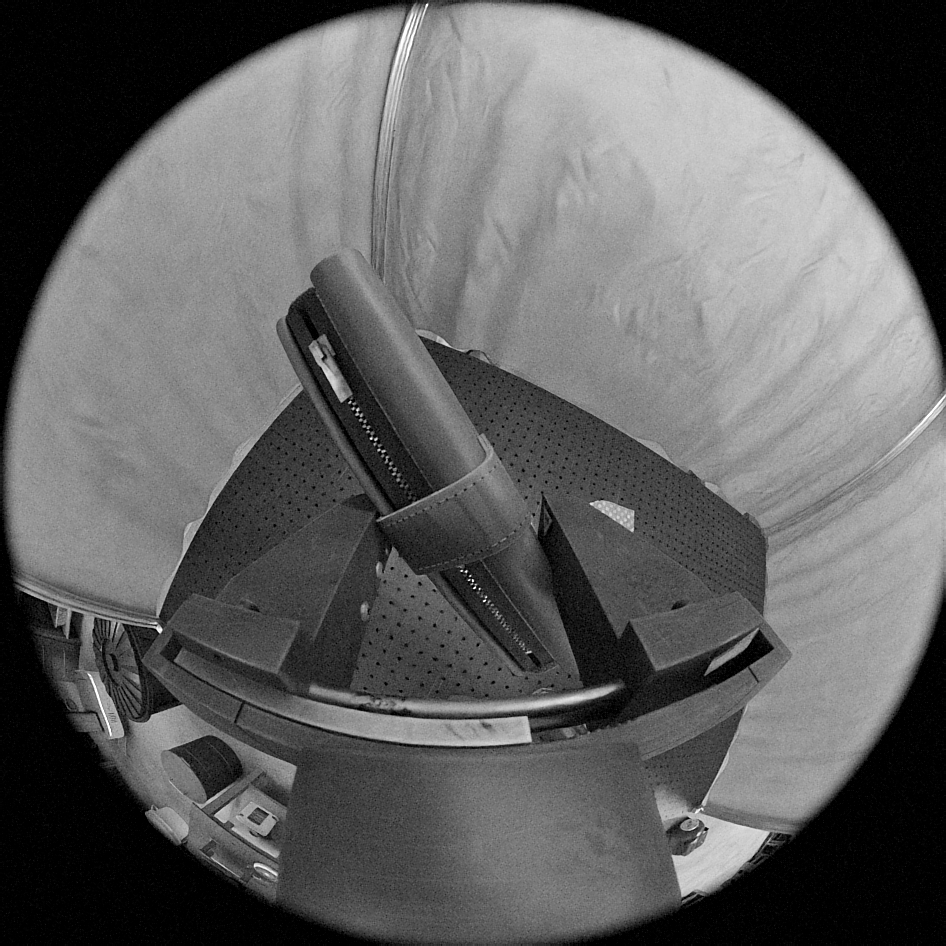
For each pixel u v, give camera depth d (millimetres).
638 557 75
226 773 414
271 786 553
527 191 352
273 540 431
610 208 318
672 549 575
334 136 199
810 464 423
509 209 391
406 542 93
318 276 67
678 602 50
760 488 588
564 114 186
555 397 704
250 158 126
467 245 479
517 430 633
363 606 77
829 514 411
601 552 79
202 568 365
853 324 144
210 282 230
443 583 104
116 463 180
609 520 96
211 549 387
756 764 202
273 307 396
